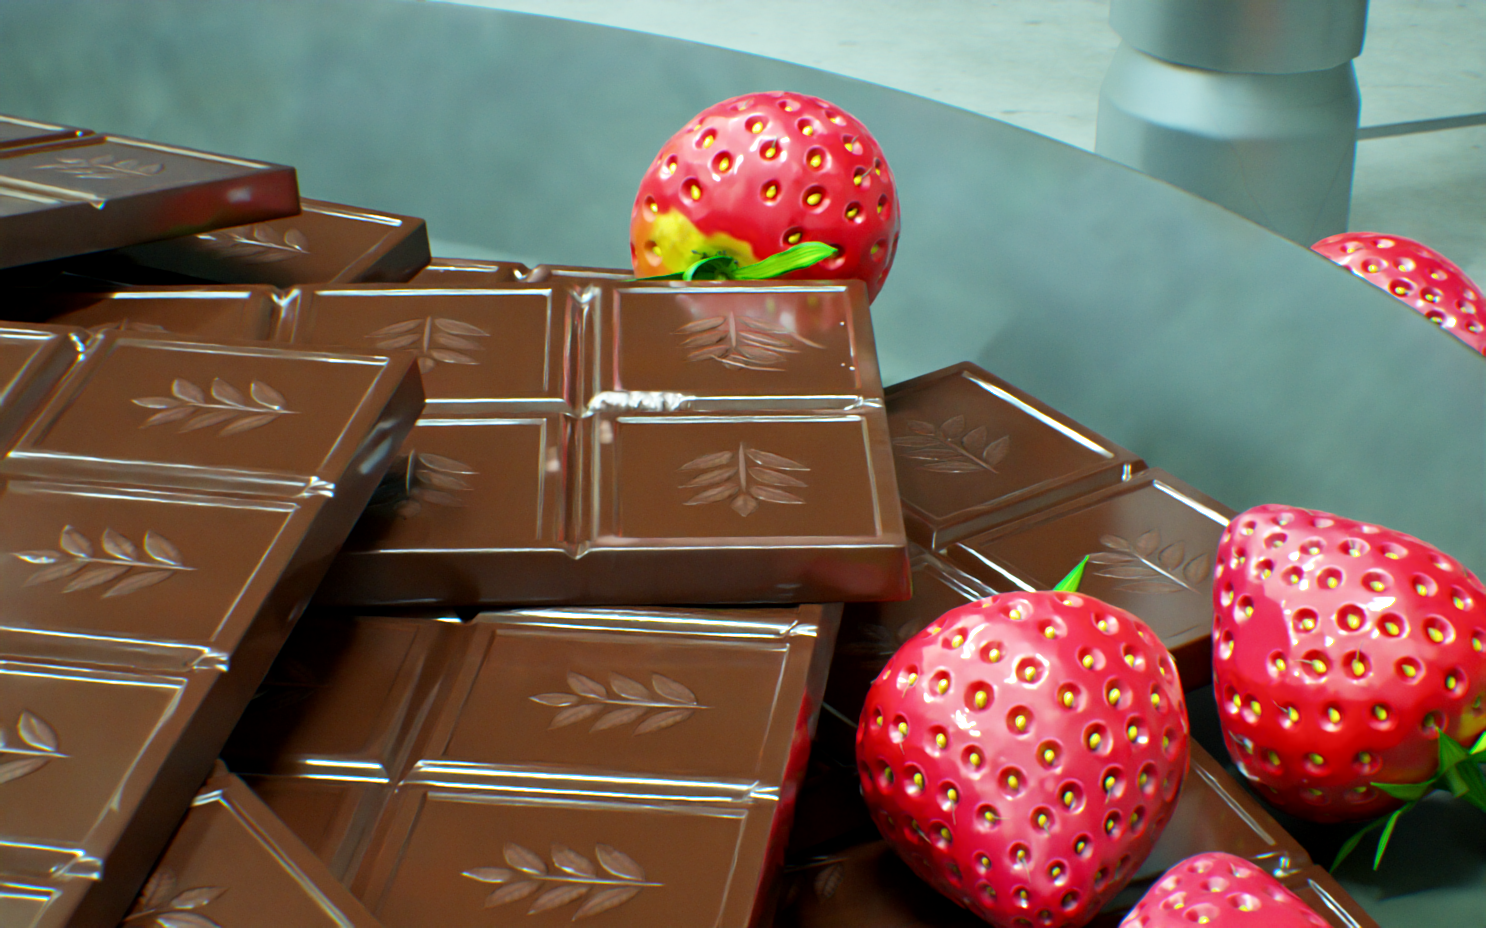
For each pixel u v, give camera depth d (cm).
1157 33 57.9
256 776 35.9
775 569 39.4
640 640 38.8
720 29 71.5
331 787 35.7
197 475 38.1
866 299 45.5
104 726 33.5
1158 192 52.1
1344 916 39.9
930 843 38.4
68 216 44.9
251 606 35.5
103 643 34.9
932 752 38.3
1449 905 41.6
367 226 50.3
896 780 38.7
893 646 43.3
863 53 70.6
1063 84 69.4
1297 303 49.9
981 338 53.0
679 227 47.1
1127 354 51.5
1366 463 47.9
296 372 40.4
